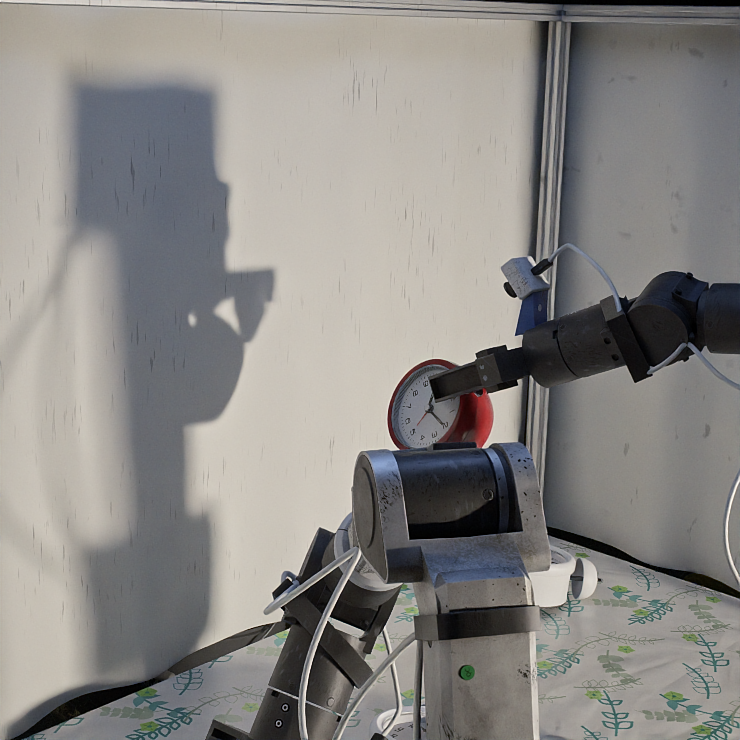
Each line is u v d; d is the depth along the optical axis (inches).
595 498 69.09
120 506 51.29
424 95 59.61
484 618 26.37
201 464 54.21
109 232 48.63
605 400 67.57
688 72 60.68
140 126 48.44
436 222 61.59
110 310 49.33
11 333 45.91
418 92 59.26
